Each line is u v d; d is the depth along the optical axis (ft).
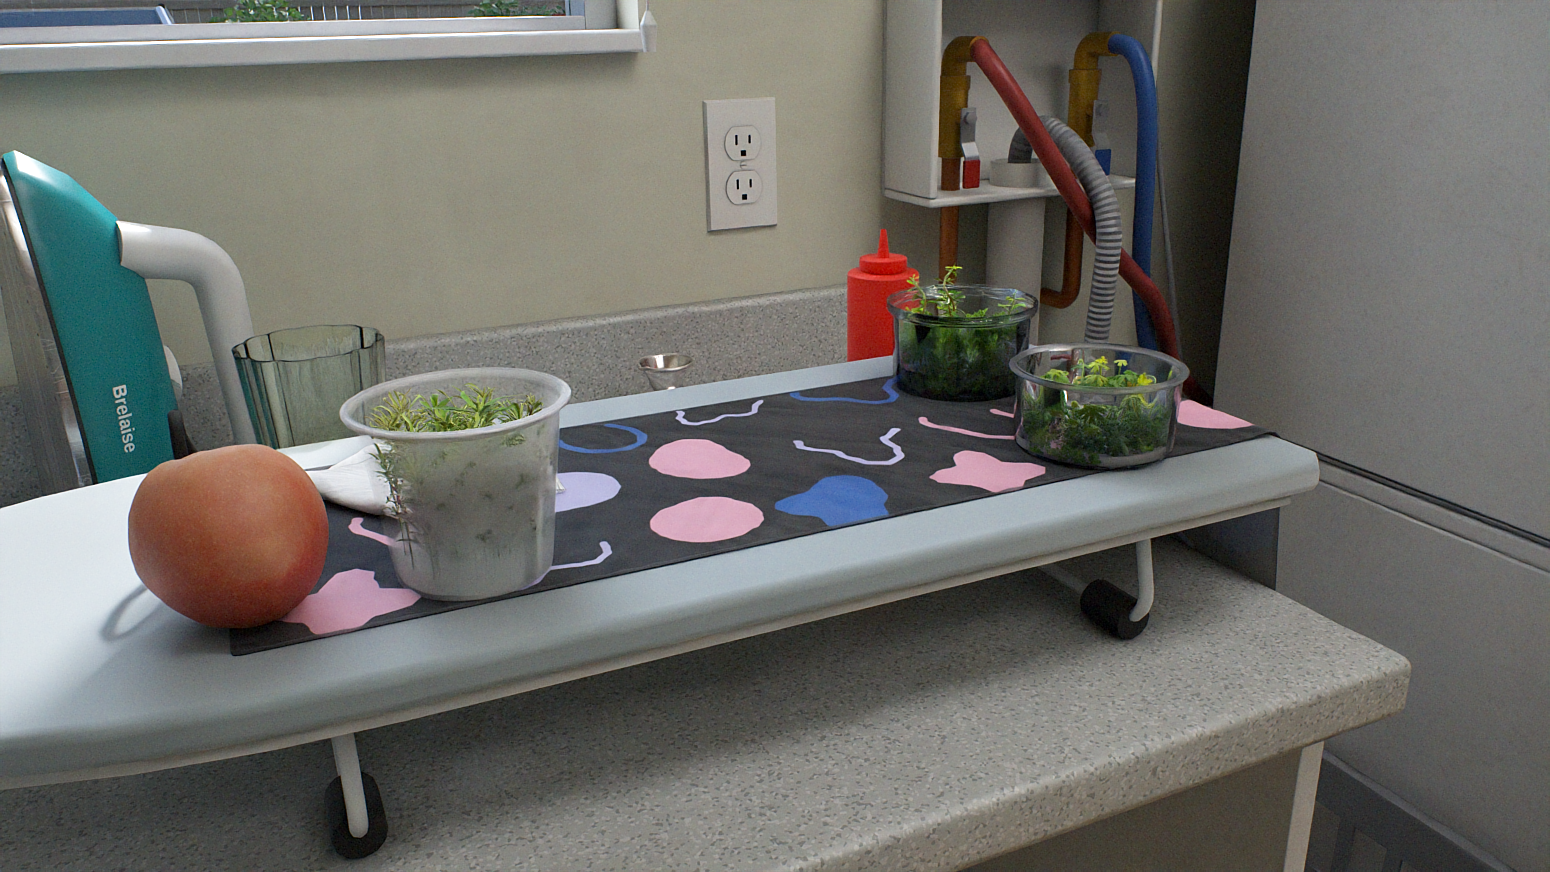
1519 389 3.021
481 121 3.169
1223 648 2.226
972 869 3.639
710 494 2.084
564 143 3.279
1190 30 4.061
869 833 1.741
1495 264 3.027
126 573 1.838
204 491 1.530
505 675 1.605
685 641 1.741
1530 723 3.136
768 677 2.163
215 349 2.766
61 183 2.469
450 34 3.045
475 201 3.224
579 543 1.901
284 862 1.713
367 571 1.820
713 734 1.995
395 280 3.196
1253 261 3.742
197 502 1.524
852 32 3.541
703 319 3.532
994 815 1.817
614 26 3.421
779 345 3.666
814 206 3.657
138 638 1.641
